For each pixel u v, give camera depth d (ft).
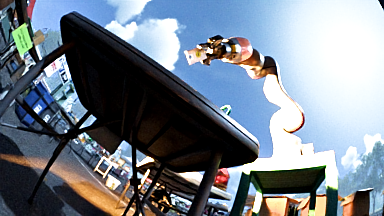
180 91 0.868
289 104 2.045
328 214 0.450
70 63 1.239
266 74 2.610
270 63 2.399
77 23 0.691
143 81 0.898
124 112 1.420
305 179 1.342
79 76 1.483
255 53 2.061
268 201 6.412
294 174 1.358
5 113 1.440
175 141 1.391
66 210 1.536
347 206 2.504
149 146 1.928
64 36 0.875
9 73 3.804
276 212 5.411
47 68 3.780
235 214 1.128
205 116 0.892
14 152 1.128
